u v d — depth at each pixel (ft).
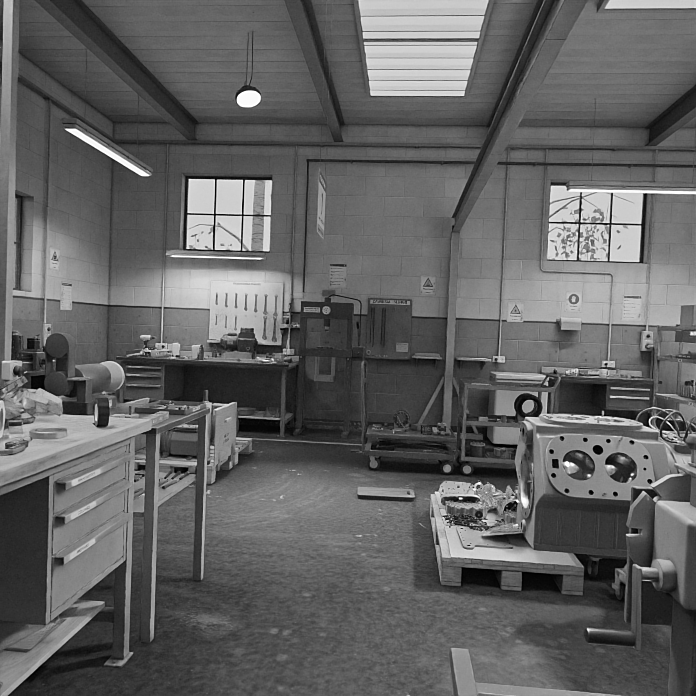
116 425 6.936
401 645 7.950
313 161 24.760
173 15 16.661
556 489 4.683
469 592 9.685
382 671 7.320
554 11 8.463
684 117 20.560
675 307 23.914
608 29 16.473
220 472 17.010
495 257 24.481
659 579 3.602
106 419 6.700
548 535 4.950
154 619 8.383
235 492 15.008
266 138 25.182
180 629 8.136
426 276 24.738
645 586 4.146
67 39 18.334
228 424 16.841
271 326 25.312
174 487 8.972
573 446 4.832
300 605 8.988
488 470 18.652
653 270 23.951
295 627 8.317
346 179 24.932
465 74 19.331
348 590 9.578
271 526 12.533
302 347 24.012
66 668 7.115
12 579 5.653
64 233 22.412
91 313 24.601
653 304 23.985
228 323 25.472
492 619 8.788
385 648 7.858
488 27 16.623
